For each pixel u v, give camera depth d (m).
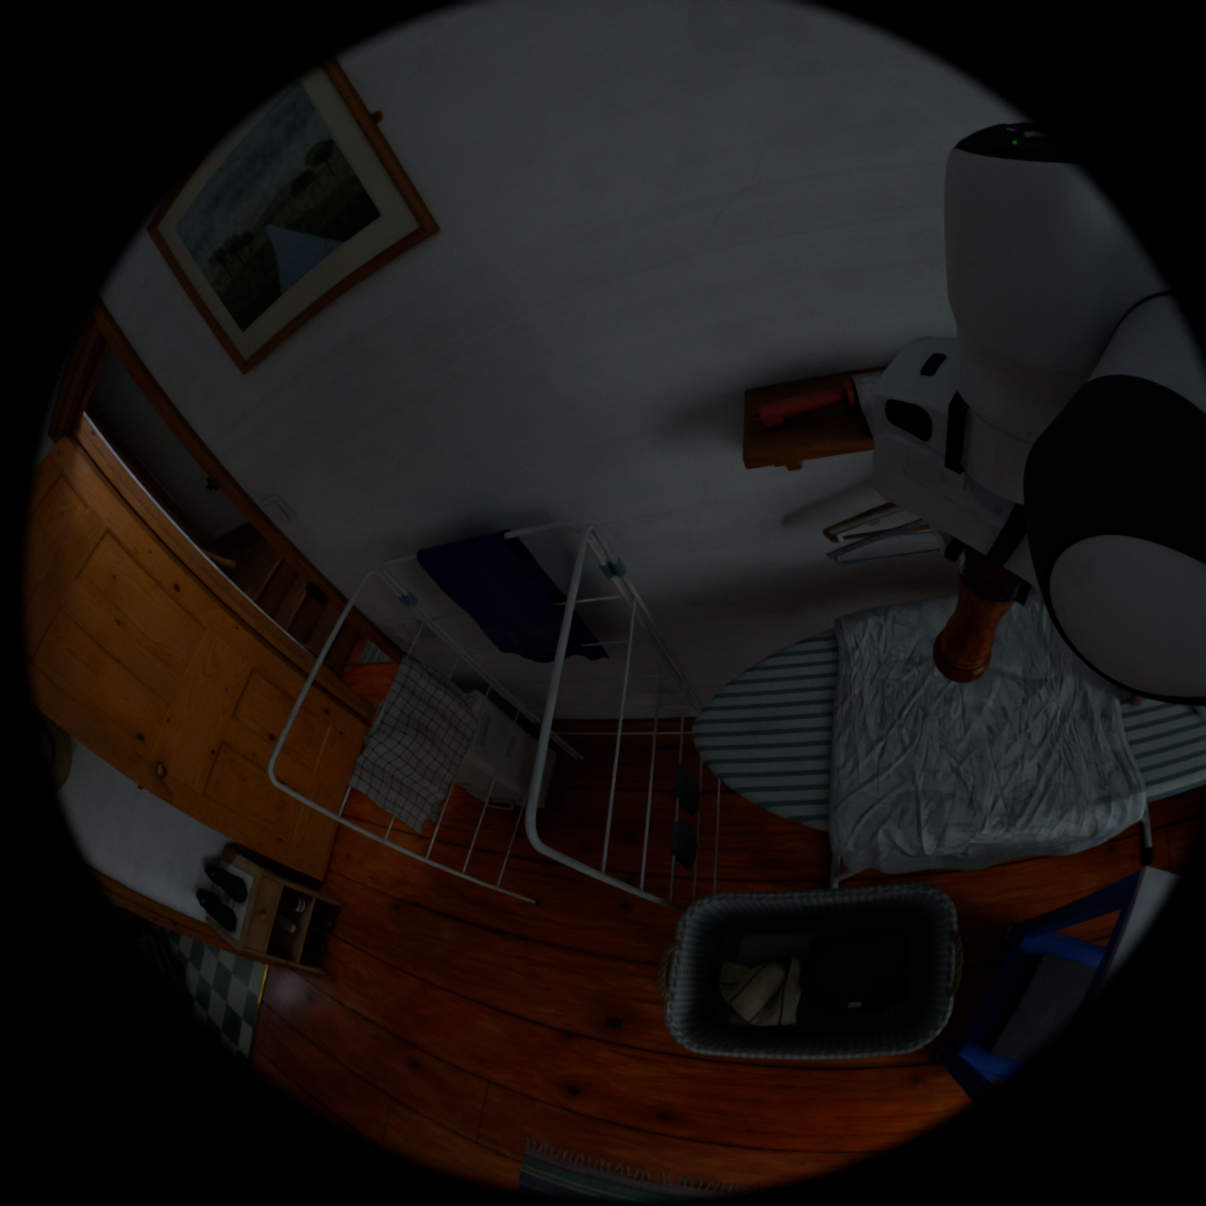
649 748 1.806
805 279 0.611
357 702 2.416
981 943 0.984
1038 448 0.119
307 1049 1.331
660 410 0.826
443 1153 0.959
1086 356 0.136
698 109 0.450
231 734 1.683
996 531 0.285
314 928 1.750
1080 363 0.140
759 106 0.433
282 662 2.007
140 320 0.720
